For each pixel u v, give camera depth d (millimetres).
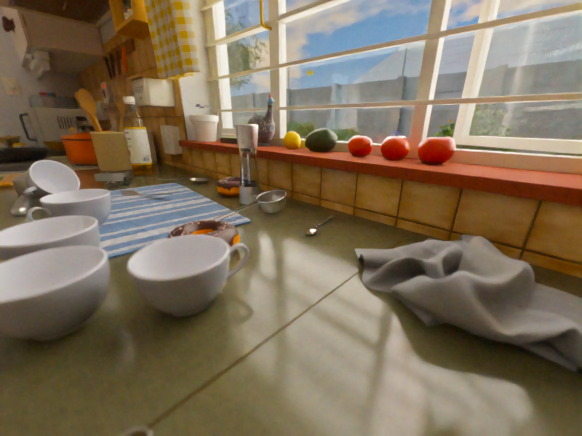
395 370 211
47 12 1236
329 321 262
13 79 1854
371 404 185
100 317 261
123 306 278
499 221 398
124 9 982
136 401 183
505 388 198
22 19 1248
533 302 295
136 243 414
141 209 577
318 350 228
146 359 216
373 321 263
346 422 173
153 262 285
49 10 1214
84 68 1860
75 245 299
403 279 329
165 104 999
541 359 223
